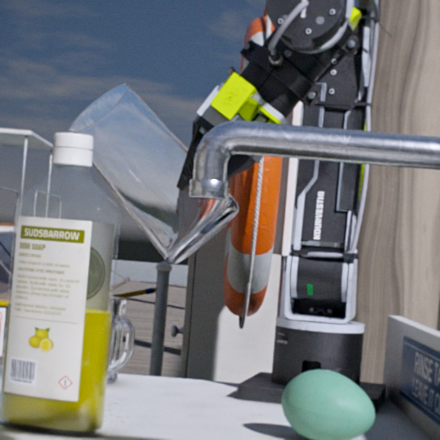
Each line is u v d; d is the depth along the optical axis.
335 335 1.222
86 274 0.917
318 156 0.672
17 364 0.933
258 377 1.289
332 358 1.221
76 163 0.934
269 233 2.131
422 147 0.669
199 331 2.703
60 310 0.920
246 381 1.243
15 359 0.934
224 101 0.954
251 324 2.706
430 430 1.069
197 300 2.704
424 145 0.669
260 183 2.069
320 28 0.951
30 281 0.930
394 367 1.287
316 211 1.237
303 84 1.018
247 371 2.705
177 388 1.262
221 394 1.242
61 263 0.921
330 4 0.952
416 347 1.161
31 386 0.926
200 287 2.704
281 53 1.015
